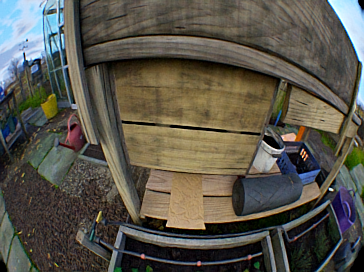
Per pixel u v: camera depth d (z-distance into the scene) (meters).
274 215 0.678
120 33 0.183
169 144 0.347
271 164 0.650
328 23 0.088
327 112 0.206
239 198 0.530
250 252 0.394
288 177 0.484
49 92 2.275
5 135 0.566
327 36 0.105
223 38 0.180
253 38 0.167
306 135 0.749
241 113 0.285
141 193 0.854
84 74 0.213
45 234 0.396
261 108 0.273
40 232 0.378
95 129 0.272
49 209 0.551
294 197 0.431
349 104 0.143
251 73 0.238
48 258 0.290
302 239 0.330
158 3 0.158
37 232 0.359
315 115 0.222
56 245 0.394
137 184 0.895
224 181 0.671
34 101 2.138
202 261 0.393
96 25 0.173
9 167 0.531
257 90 0.254
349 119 0.151
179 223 0.495
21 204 0.396
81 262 0.405
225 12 0.156
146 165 0.397
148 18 0.171
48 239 0.386
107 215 0.688
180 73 0.257
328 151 1.111
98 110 0.277
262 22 0.150
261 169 0.697
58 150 1.036
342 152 0.308
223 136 0.321
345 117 0.184
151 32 0.184
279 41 0.158
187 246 0.417
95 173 0.924
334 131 0.227
